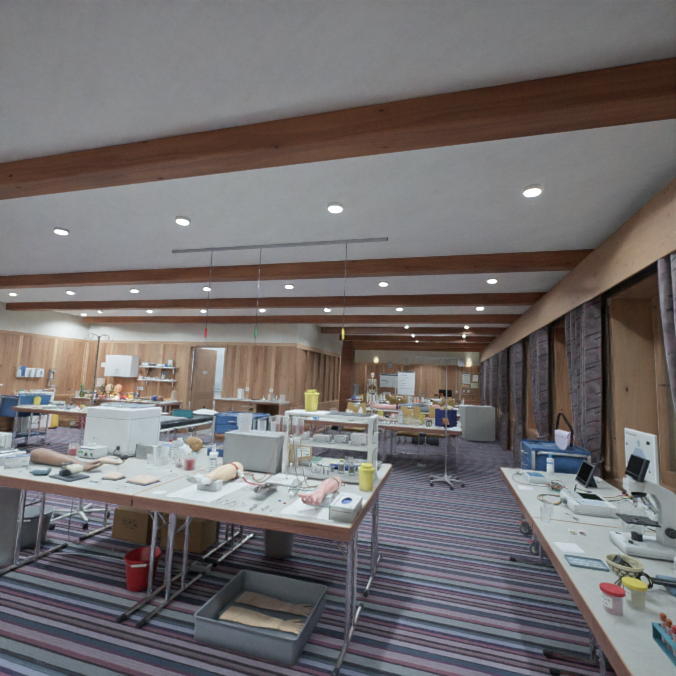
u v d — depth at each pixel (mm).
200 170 2254
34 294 7284
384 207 2998
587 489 2758
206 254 4378
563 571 1551
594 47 1515
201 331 9348
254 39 1542
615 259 2854
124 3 1413
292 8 1406
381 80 1727
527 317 5959
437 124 1775
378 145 1943
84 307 7749
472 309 6986
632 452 2544
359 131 1876
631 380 3265
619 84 1582
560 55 1558
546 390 5172
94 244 4187
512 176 2477
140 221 3484
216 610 2320
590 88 1611
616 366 3307
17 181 2498
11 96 1928
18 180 2496
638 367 3263
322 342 10389
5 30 1548
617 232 2825
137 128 2142
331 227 3441
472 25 1443
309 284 5601
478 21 1426
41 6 1438
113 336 10058
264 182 2685
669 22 1400
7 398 6849
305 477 2688
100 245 4213
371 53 1586
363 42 1535
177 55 1636
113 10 1442
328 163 2414
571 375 3895
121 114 2030
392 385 16844
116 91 1863
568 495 2362
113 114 2033
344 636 2092
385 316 7935
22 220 3577
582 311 3658
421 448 8420
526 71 1644
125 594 2509
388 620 2351
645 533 1955
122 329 10006
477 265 3974
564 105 1631
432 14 1407
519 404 6959
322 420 6465
